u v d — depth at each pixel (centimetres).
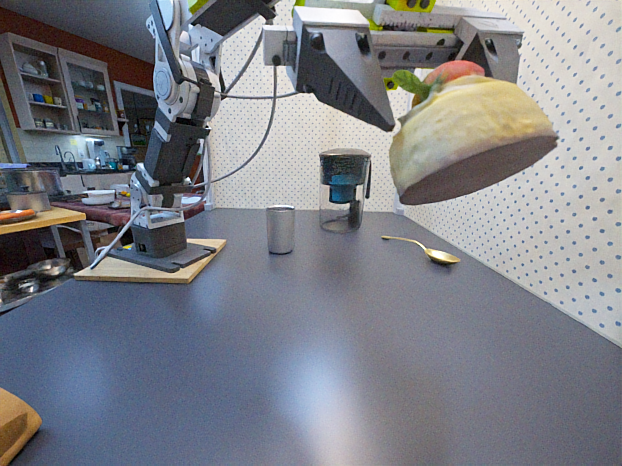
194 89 34.8
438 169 11.8
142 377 26.5
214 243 63.5
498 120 10.8
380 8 15.8
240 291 43.7
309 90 16.0
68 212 112.2
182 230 55.2
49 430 21.3
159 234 50.1
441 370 28.1
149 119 788.3
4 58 271.1
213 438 20.9
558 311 39.6
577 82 38.3
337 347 31.3
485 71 16.2
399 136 14.1
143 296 41.6
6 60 270.7
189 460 19.4
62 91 307.6
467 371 28.1
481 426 22.3
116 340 31.7
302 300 41.4
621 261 32.4
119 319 35.7
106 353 29.6
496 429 22.1
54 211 113.6
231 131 102.6
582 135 37.4
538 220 44.2
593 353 31.0
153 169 43.0
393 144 14.8
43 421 22.0
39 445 20.2
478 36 16.3
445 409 23.7
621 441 21.3
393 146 14.8
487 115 11.0
